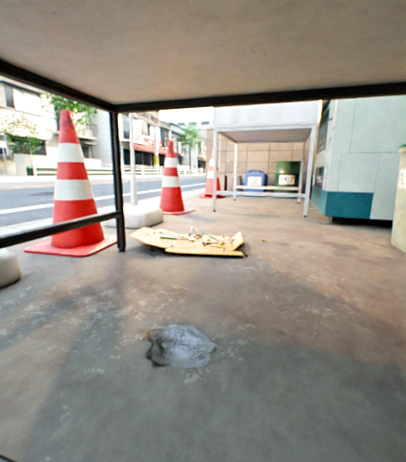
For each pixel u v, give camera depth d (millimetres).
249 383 485
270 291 862
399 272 1045
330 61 655
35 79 767
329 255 1249
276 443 378
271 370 518
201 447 371
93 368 516
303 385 482
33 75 753
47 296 807
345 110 1799
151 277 962
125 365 525
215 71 728
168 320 686
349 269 1070
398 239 1381
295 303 785
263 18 475
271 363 537
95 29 519
